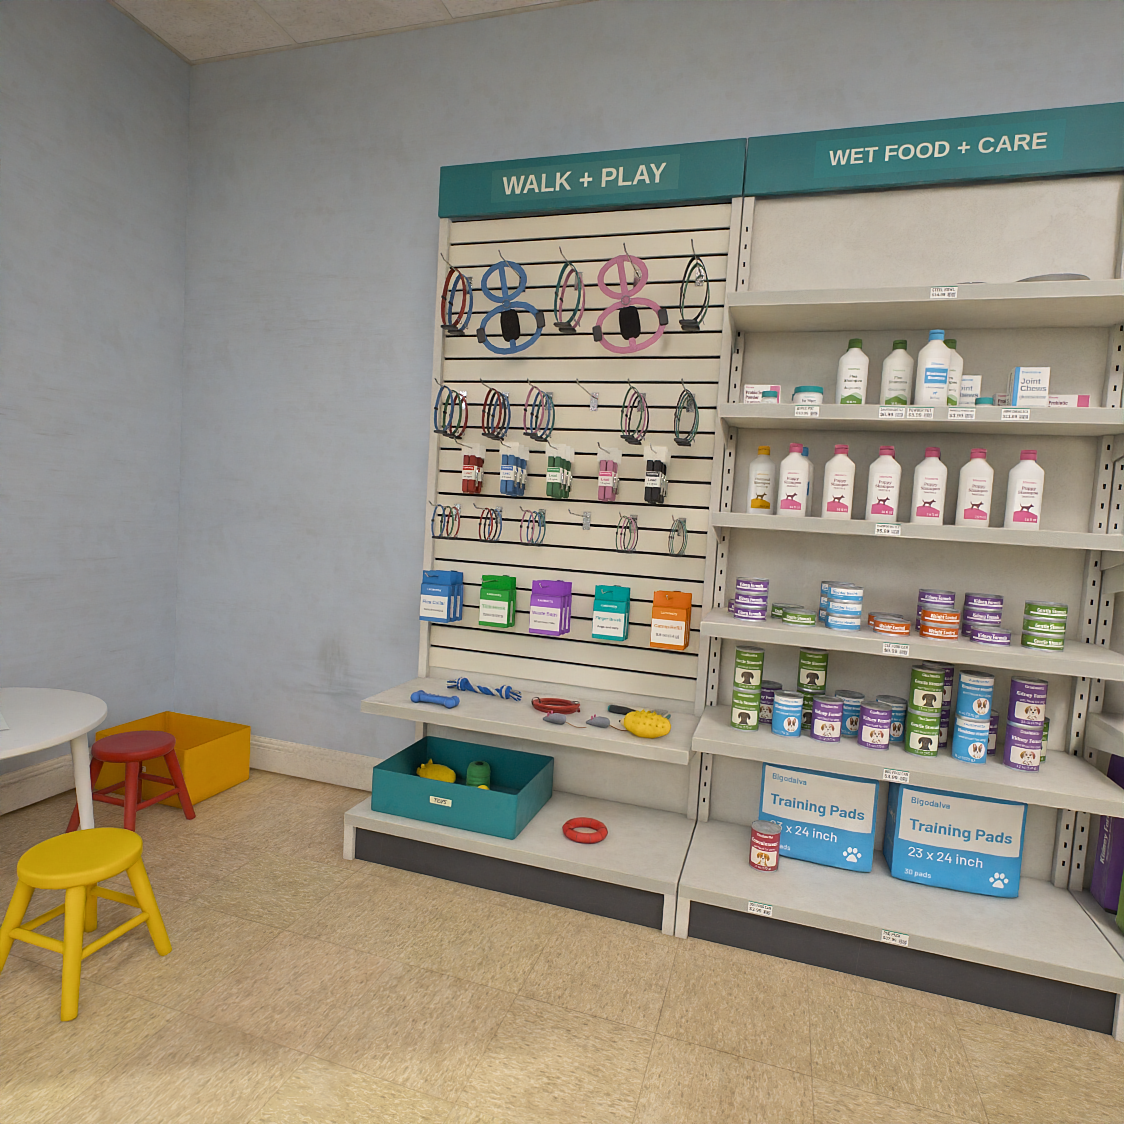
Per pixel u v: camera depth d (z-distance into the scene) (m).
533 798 2.094
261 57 2.591
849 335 2.008
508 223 2.285
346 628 2.586
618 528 2.088
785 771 1.941
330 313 2.550
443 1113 1.232
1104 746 1.749
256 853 2.081
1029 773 1.696
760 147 2.016
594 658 2.261
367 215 2.488
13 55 2.097
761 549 2.105
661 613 2.051
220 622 2.755
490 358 2.337
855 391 1.840
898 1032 1.500
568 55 2.250
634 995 1.565
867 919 1.672
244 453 2.688
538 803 2.144
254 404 2.665
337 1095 1.256
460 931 1.761
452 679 2.303
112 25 2.380
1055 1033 1.526
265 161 2.605
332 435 2.569
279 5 2.329
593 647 2.260
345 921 1.773
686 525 2.156
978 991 1.604
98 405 2.437
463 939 1.729
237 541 2.715
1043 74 1.872
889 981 1.659
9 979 1.496
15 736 1.615
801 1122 1.258
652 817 2.168
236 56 2.611
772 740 1.832
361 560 2.555
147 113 2.530
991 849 1.800
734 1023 1.497
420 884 1.967
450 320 2.298
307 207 2.560
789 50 2.055
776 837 1.864
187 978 1.532
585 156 2.168
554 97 2.270
